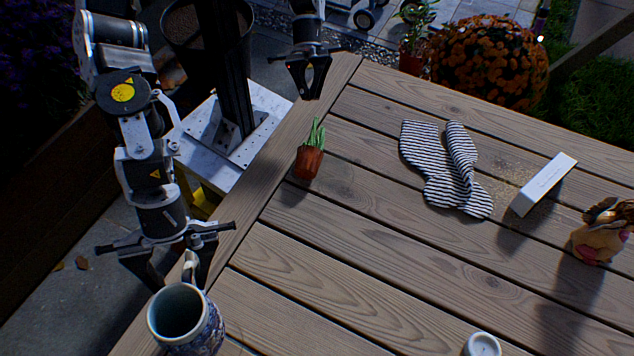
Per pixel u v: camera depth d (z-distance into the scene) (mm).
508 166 857
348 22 2269
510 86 1420
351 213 794
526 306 702
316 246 758
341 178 836
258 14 2303
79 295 1450
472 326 683
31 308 1424
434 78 1511
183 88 1992
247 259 741
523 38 1440
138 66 532
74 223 1499
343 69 1006
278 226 777
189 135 1227
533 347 666
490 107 945
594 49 1816
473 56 1458
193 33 1724
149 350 657
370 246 757
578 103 1913
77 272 1494
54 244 1452
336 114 931
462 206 794
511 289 717
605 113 1929
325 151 878
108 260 1520
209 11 878
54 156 1307
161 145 495
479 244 762
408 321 686
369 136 896
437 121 921
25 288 1413
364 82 984
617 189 830
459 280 725
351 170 847
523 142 892
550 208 805
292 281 721
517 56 1461
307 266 736
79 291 1457
